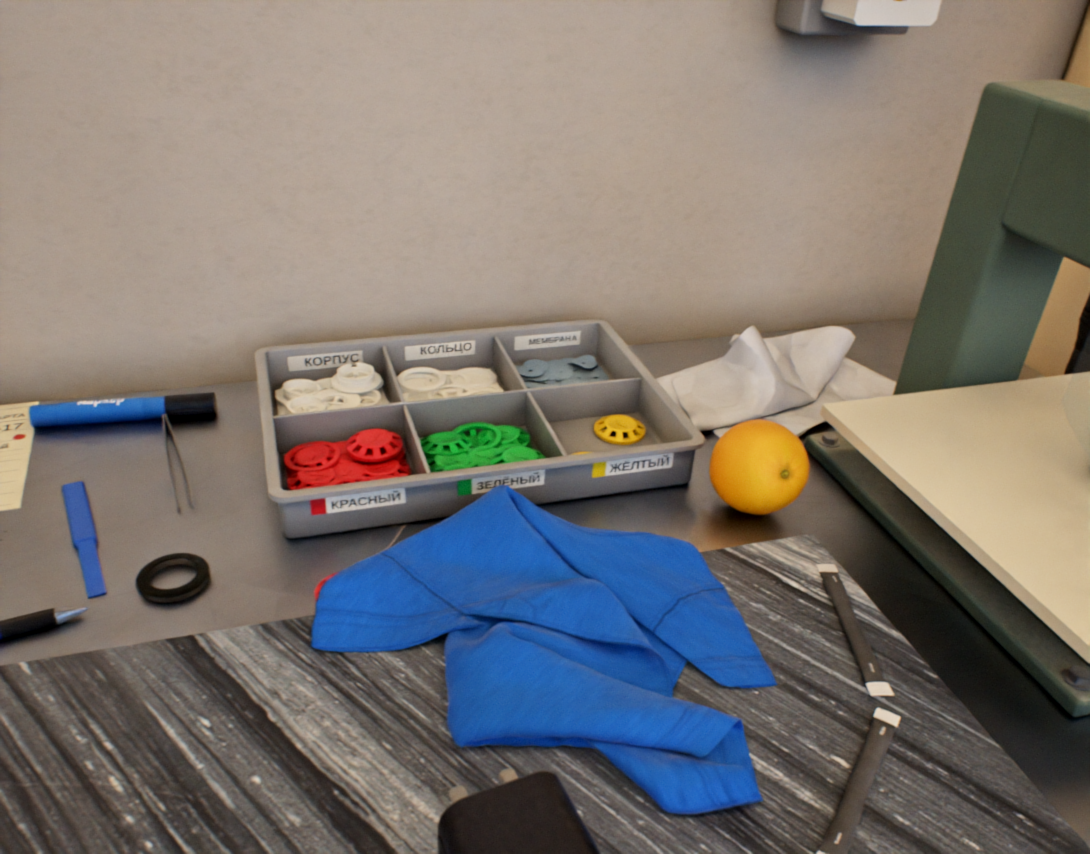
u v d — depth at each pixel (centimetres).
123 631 51.6
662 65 74.4
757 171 82.0
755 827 42.5
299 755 44.8
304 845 40.8
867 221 88.3
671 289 86.1
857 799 43.3
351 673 49.4
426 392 74.2
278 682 48.7
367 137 70.8
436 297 79.6
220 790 42.9
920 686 50.5
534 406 68.3
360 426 67.5
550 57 71.5
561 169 76.7
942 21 79.4
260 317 76.1
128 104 64.9
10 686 47.6
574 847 33.2
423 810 42.5
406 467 64.9
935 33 79.8
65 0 60.6
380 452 65.6
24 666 48.8
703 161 80.0
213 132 67.5
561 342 80.3
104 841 40.5
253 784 43.3
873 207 87.6
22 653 49.9
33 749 44.4
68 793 42.5
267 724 46.3
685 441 64.2
